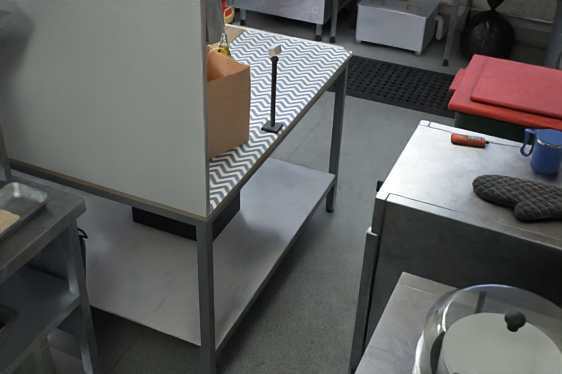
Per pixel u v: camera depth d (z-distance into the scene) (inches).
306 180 131.23
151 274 109.18
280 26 214.58
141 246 114.57
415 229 75.01
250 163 91.44
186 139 76.99
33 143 87.68
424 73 190.33
